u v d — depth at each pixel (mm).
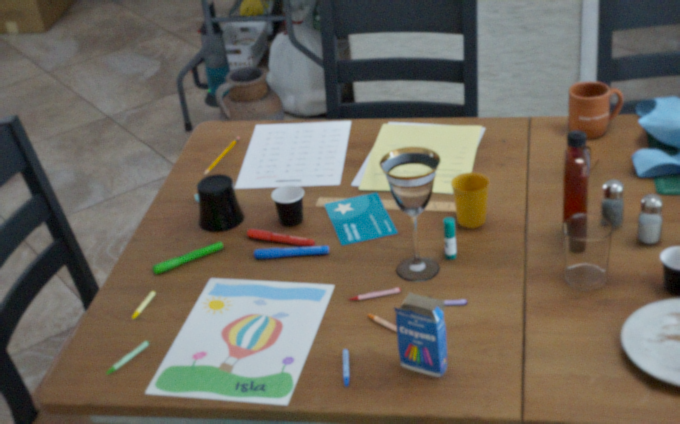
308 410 1574
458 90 3619
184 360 1698
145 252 1983
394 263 1874
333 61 2625
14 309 2097
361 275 1852
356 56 3610
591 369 1591
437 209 2008
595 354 1618
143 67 4668
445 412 1541
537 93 3580
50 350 3008
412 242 1925
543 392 1558
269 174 2190
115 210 3637
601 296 1738
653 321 1647
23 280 2141
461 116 2619
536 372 1596
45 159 4006
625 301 1721
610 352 1619
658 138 2103
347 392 1597
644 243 1854
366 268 1869
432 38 3531
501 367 1612
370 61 2628
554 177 2071
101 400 1639
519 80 3564
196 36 4920
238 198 2120
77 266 2297
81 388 1668
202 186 2007
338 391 1601
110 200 3698
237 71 3833
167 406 1613
